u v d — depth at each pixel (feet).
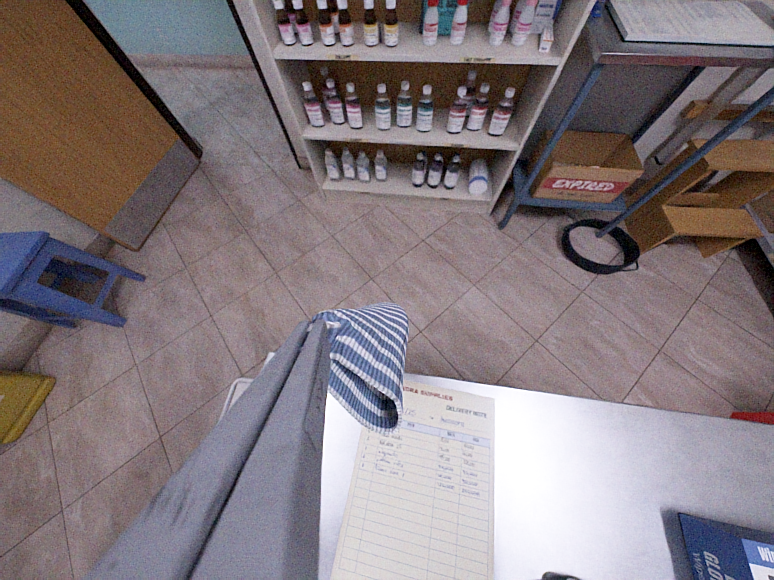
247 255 4.790
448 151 4.820
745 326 3.820
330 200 5.325
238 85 7.630
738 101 3.360
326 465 1.202
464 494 1.126
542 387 3.561
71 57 3.683
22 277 3.123
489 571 1.013
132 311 4.359
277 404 0.192
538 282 4.291
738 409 3.343
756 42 2.242
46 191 3.613
